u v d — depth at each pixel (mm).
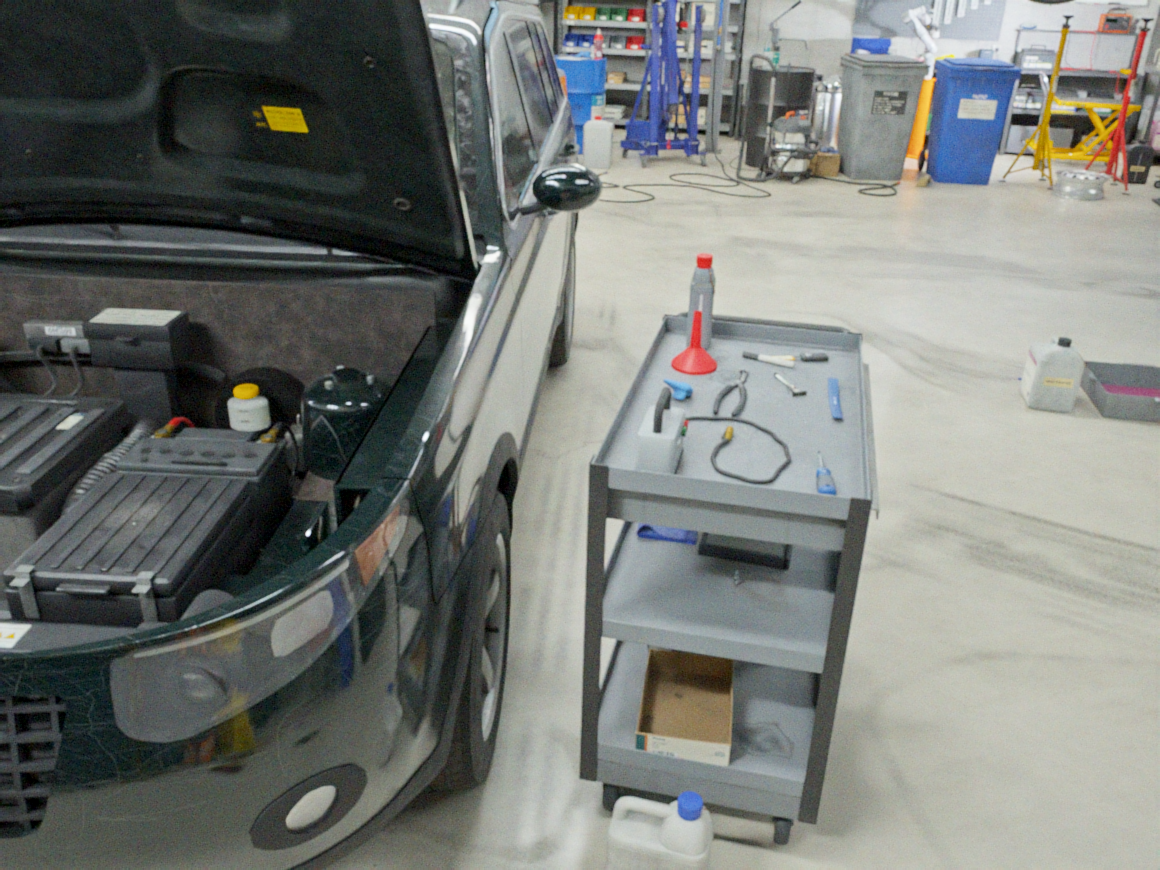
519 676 2641
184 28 1766
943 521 3444
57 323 2345
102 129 2030
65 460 1861
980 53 10184
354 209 2190
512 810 2225
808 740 2169
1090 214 7917
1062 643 2834
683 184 8564
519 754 2382
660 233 6995
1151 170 9787
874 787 2317
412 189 2098
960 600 3014
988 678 2685
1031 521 3460
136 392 2300
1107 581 3130
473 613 1851
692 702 2264
